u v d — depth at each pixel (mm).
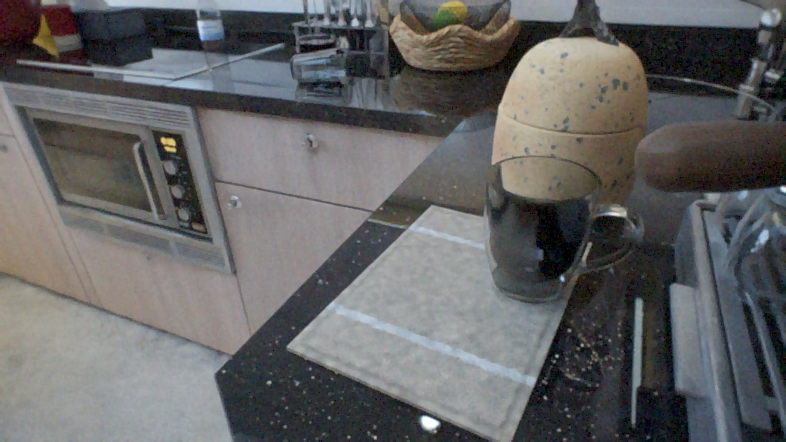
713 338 276
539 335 366
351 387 333
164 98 1081
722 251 355
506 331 371
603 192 496
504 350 354
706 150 214
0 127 1440
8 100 1332
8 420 1393
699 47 1099
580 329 376
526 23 1229
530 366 340
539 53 487
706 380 260
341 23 1290
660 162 222
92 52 1388
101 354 1608
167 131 1150
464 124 792
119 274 1572
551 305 395
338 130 948
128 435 1337
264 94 978
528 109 485
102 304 1725
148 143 1199
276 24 1517
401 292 414
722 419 231
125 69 1186
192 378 1510
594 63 454
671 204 544
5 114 1400
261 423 310
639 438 294
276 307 1310
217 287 1379
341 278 441
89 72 1190
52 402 1443
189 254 1372
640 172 233
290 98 949
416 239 486
